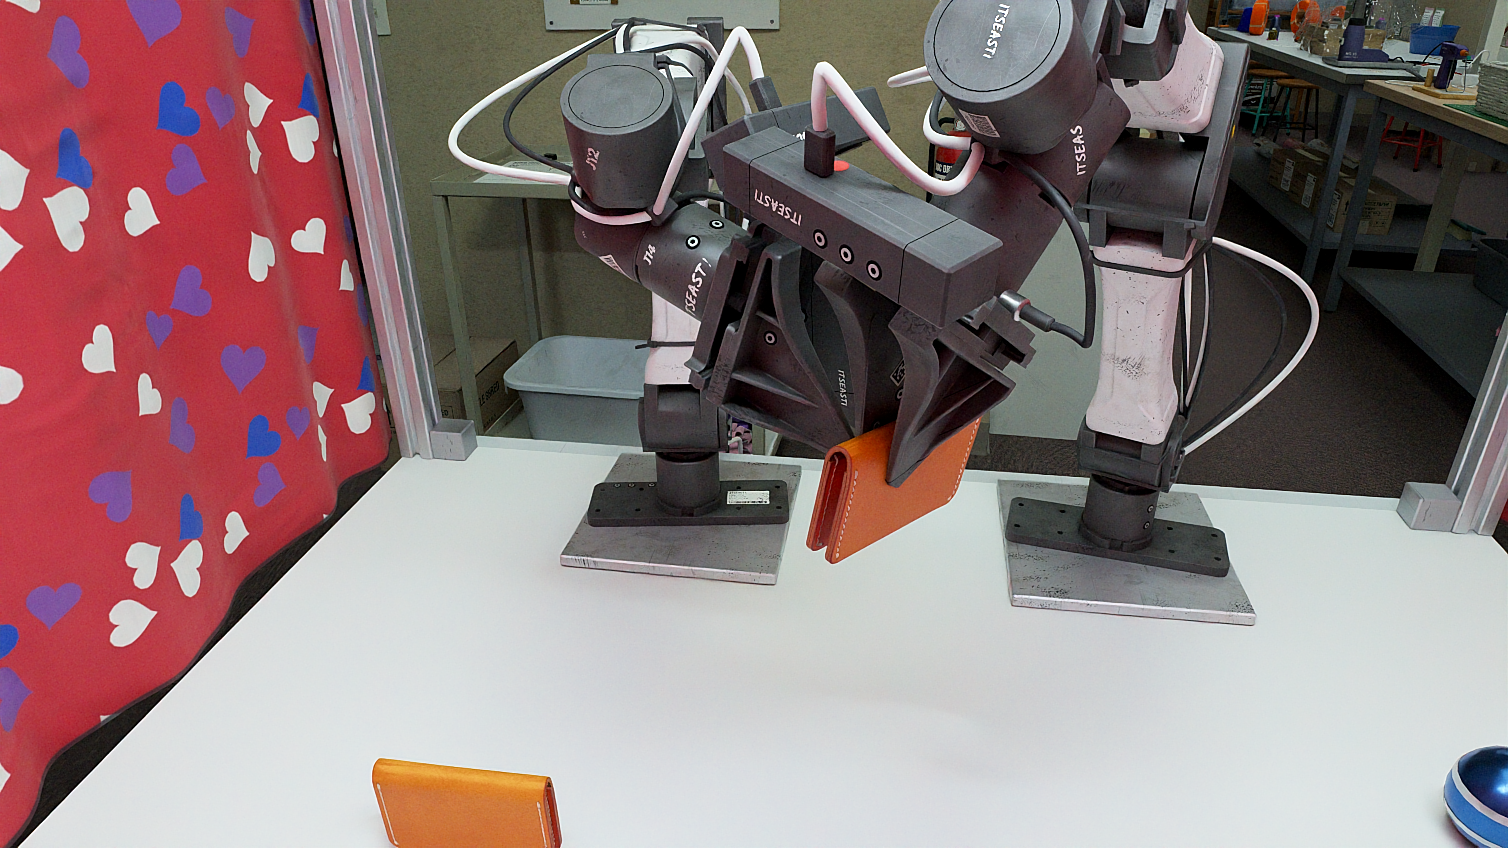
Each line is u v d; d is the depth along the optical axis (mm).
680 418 860
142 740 694
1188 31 524
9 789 608
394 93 2618
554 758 679
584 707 725
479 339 2854
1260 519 945
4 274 585
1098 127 405
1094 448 813
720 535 913
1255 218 5073
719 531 920
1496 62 2729
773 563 871
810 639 793
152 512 724
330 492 976
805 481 1027
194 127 756
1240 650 769
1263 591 839
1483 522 904
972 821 624
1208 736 686
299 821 628
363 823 627
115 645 704
